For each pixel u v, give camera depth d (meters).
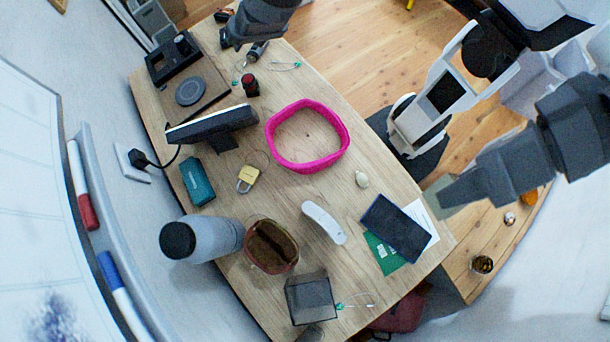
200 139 0.476
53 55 0.268
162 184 0.498
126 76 0.649
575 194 0.568
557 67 0.877
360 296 0.414
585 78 0.083
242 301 0.428
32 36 0.206
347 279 0.425
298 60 0.549
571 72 0.741
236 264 0.447
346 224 0.451
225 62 0.567
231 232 0.368
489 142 1.205
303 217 0.460
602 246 0.289
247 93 0.511
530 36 0.244
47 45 0.252
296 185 0.476
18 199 0.120
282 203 0.470
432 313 0.878
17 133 0.141
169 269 0.325
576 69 0.701
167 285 0.293
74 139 0.217
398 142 0.993
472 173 0.188
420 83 1.440
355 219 0.452
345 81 1.477
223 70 0.560
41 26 0.237
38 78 0.212
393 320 0.728
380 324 0.728
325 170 0.479
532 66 0.749
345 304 0.413
